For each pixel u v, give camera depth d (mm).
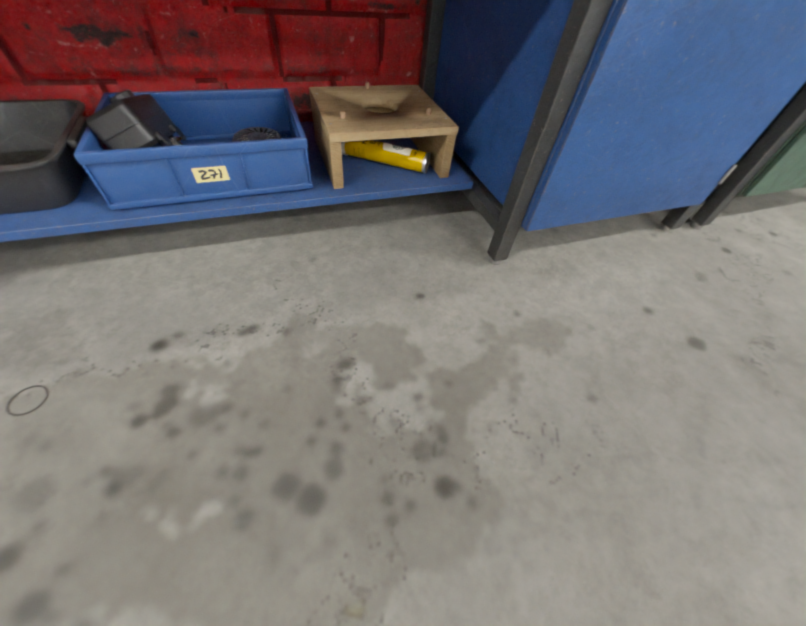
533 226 783
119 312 698
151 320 692
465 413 619
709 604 469
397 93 890
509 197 756
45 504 479
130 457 526
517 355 712
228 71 927
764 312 860
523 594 459
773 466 603
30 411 558
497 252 847
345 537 483
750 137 796
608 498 546
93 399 580
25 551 444
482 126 869
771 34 602
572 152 656
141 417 566
